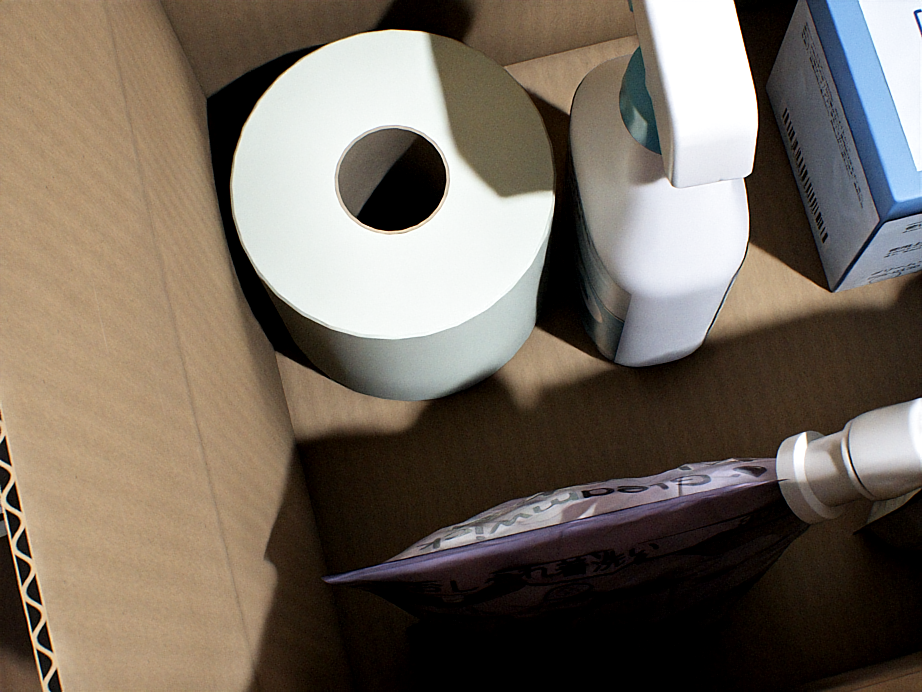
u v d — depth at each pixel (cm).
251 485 49.8
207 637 36.7
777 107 71.7
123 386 35.7
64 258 33.8
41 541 27.7
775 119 72.9
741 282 71.4
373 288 59.9
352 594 69.2
